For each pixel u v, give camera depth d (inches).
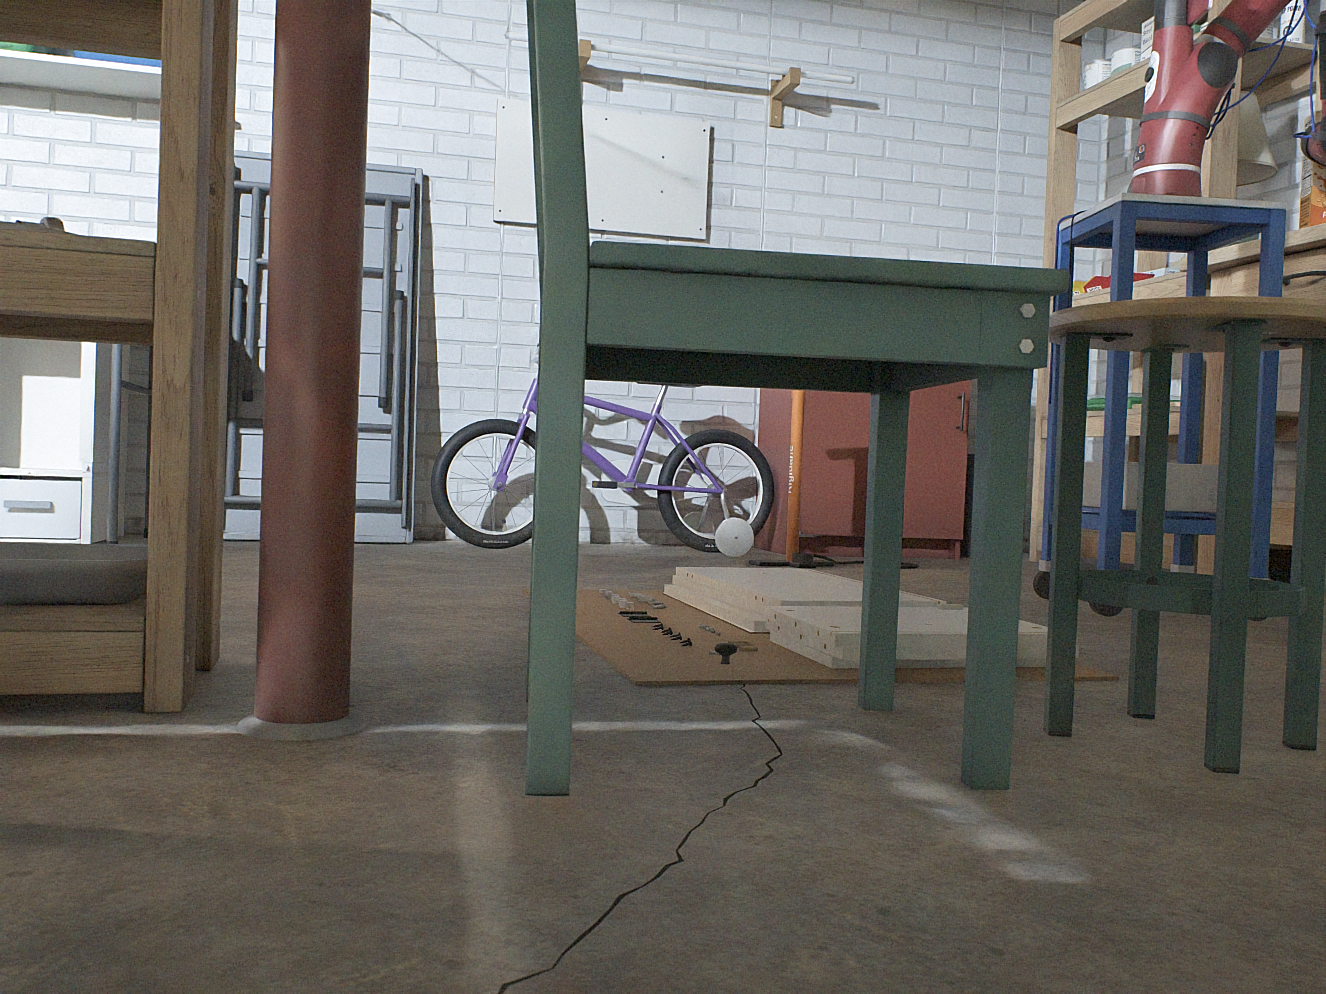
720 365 53.11
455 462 153.53
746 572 94.52
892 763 43.48
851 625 65.19
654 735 46.56
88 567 48.44
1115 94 142.54
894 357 38.44
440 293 152.43
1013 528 39.99
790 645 68.82
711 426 162.30
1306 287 110.41
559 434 37.22
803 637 67.14
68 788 36.35
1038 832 35.60
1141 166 99.46
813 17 164.15
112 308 46.33
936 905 29.19
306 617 44.11
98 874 29.13
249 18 145.34
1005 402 39.77
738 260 37.26
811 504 148.73
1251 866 33.14
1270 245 94.41
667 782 39.67
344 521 45.00
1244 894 30.82
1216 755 43.90
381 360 144.50
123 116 142.06
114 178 142.02
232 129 58.23
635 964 25.05
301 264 43.70
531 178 153.56
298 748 42.37
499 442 143.12
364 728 45.88
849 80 158.68
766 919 27.85
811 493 148.68
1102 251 175.10
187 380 47.05
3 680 45.77
